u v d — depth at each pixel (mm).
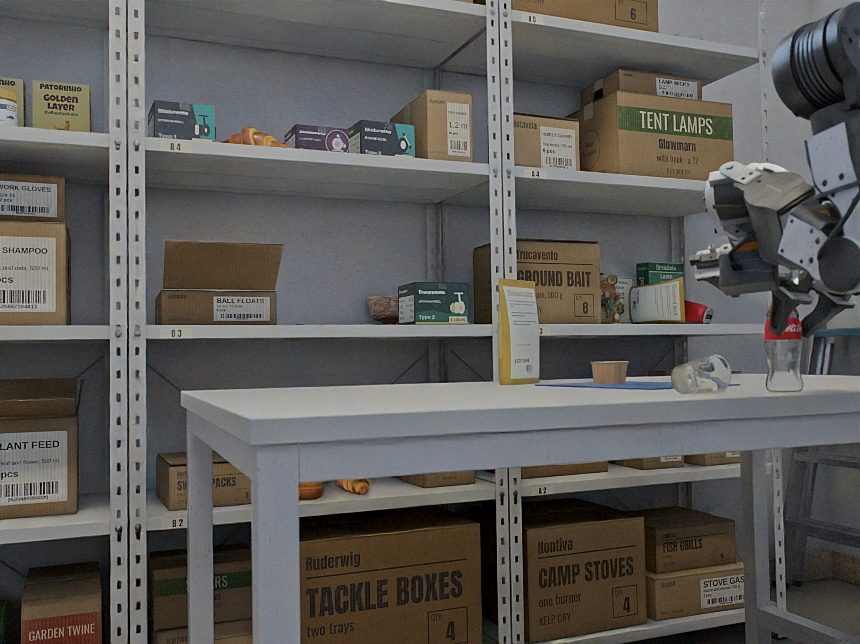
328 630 2004
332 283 2494
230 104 2401
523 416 1014
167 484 1929
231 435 1089
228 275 1954
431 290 2178
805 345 3195
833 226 893
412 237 2598
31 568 2064
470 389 1518
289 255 2448
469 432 987
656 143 2484
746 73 3140
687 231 3004
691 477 2412
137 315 1851
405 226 2591
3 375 2151
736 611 2466
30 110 2201
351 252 2521
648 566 2475
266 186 2301
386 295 2557
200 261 1901
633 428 1082
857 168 849
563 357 2786
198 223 2353
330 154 2040
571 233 2818
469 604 2147
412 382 2578
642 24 2432
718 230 1095
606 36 2375
